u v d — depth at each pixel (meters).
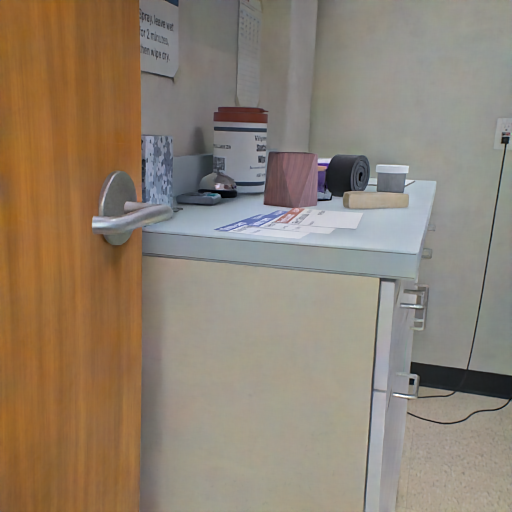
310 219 1.079
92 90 0.682
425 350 2.814
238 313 0.916
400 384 1.391
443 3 2.544
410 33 2.595
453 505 1.961
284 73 2.261
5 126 0.557
